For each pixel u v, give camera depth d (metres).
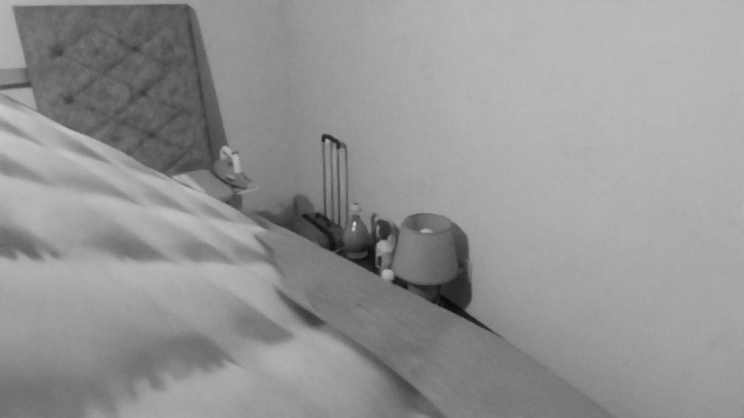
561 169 1.529
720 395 1.270
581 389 1.634
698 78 1.167
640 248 1.369
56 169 0.548
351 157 2.561
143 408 0.259
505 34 1.602
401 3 1.994
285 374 0.396
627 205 1.375
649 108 1.274
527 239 1.697
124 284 0.387
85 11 2.277
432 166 2.037
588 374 1.599
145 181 0.786
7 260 0.309
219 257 0.615
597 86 1.378
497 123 1.704
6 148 0.525
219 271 0.549
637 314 1.416
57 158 0.586
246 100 2.884
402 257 1.873
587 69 1.393
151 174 0.861
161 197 0.723
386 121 2.242
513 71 1.605
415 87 2.026
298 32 2.767
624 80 1.313
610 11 1.307
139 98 2.460
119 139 2.445
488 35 1.660
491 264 1.866
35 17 2.184
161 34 2.455
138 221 0.543
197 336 0.364
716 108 1.149
